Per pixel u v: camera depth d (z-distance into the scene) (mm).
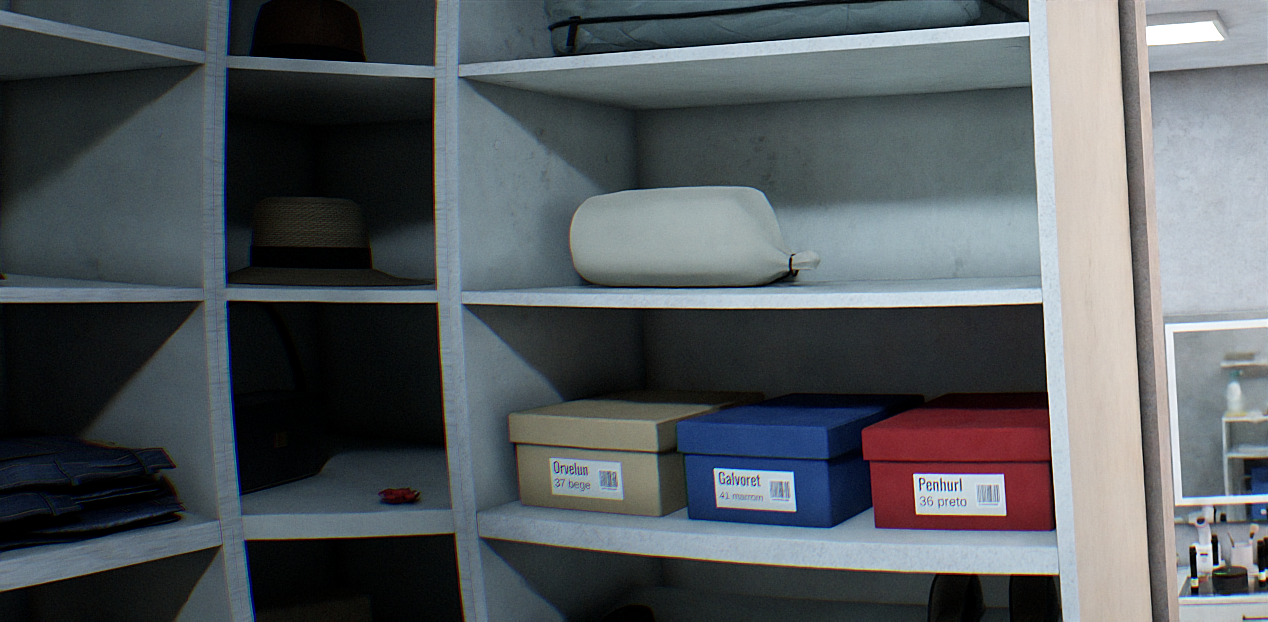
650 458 1411
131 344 1224
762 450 1388
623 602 1628
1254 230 5172
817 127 1840
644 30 1485
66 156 1280
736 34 1473
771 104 1855
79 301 1031
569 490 1416
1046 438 1354
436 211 1425
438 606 1807
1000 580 1704
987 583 1705
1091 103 1566
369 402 1878
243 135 1792
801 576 1740
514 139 1558
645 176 1866
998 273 1772
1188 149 5259
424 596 1813
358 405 1880
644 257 1556
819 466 1379
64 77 1298
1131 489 1613
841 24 1456
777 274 1611
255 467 1346
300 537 1246
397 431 1863
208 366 1204
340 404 1885
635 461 1413
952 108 1817
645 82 1571
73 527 987
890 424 1404
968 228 1788
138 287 1130
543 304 1388
